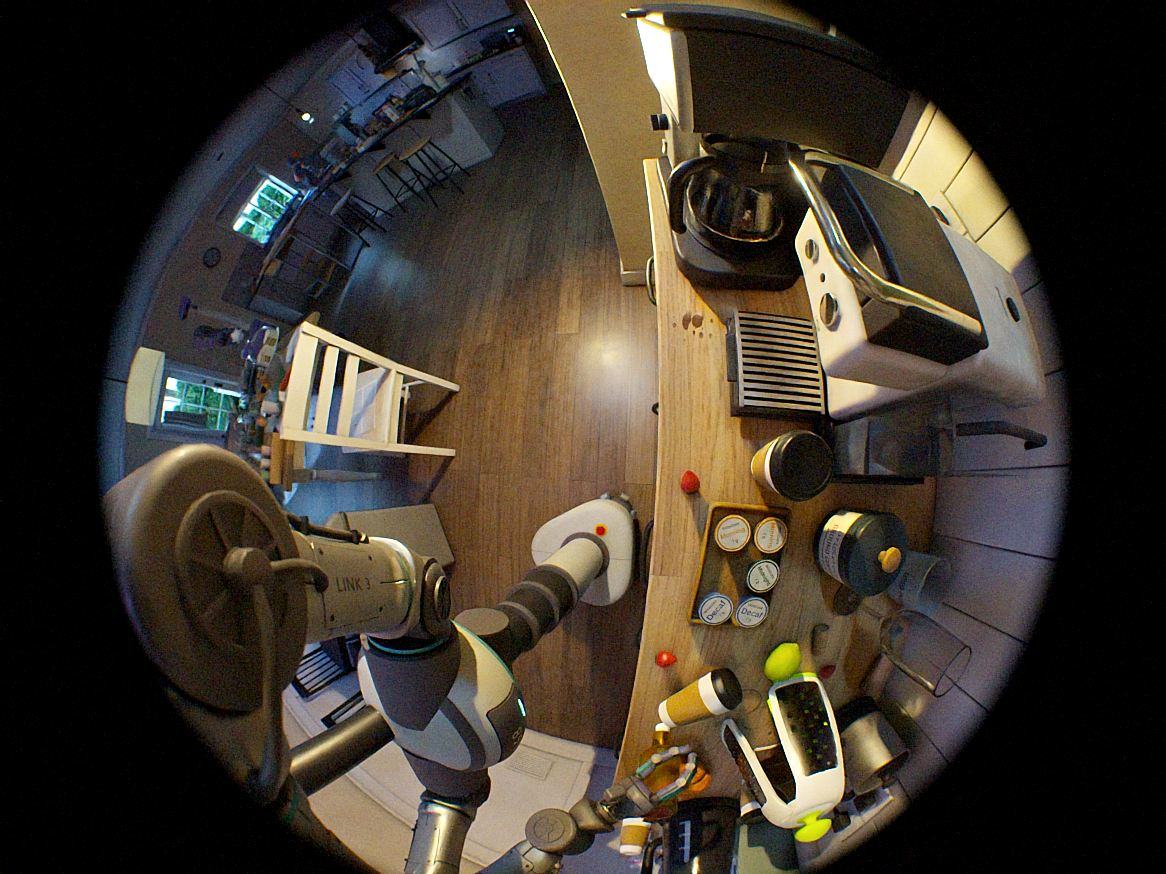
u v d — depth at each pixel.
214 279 1.182
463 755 0.170
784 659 0.233
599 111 0.424
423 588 0.213
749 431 0.313
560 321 1.394
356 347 0.872
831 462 0.197
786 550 0.286
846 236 0.090
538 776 0.848
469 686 0.216
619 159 0.599
